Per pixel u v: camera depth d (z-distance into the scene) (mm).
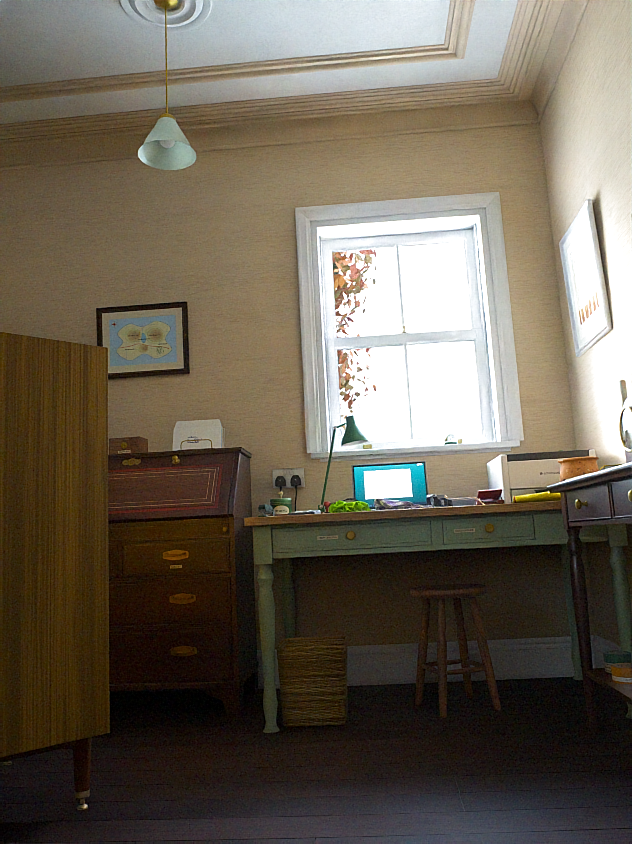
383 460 3371
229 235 3608
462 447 3324
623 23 2425
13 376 1793
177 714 2814
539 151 3560
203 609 2855
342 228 3607
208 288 3571
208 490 2985
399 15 2932
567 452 2901
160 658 2837
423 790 1843
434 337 3564
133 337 3543
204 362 3511
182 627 2854
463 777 1924
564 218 3268
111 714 2866
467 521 2555
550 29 3050
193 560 2889
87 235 3666
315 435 3394
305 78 3310
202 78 3240
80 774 1828
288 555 2581
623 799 1704
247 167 3661
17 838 1652
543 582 3230
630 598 2482
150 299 3585
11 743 1656
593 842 1481
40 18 2839
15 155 3756
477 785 1857
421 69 3286
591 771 1913
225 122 3572
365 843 1540
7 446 1757
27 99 3307
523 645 3173
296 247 3572
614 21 2504
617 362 2706
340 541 2574
